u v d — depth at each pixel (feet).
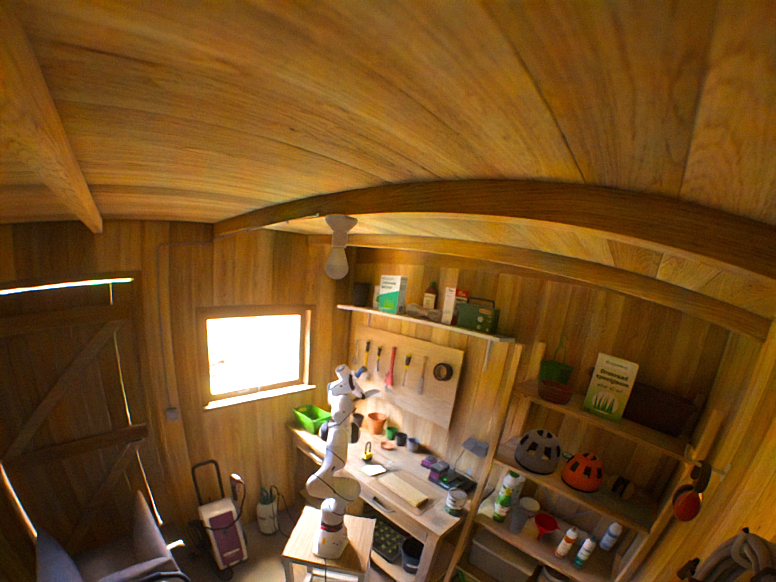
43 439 3.884
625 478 4.135
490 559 5.654
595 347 4.152
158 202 2.684
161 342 4.934
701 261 0.902
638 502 3.599
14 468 3.491
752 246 0.679
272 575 6.537
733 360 2.375
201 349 5.567
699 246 0.843
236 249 5.295
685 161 0.594
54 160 0.694
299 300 6.795
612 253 2.131
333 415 5.234
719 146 0.445
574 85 0.508
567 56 0.415
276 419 7.549
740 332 1.825
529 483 5.463
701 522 2.008
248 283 5.771
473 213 1.583
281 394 7.215
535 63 0.477
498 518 4.910
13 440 3.442
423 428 7.121
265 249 5.721
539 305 4.654
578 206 1.174
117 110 0.727
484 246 3.627
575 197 1.169
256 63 0.604
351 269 7.478
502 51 0.469
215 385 12.674
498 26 0.391
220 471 6.831
